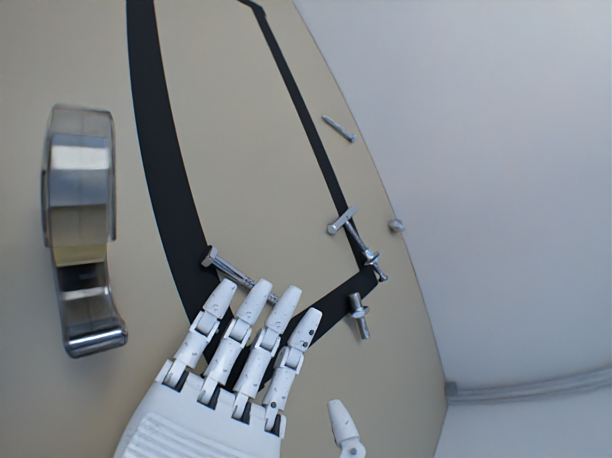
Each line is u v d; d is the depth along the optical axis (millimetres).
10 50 100
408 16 455
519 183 405
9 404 68
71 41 142
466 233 487
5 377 72
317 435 217
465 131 451
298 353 156
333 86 570
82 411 97
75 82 143
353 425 114
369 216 465
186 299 176
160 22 225
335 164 429
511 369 449
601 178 302
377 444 279
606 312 313
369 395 301
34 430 72
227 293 147
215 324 141
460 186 479
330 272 322
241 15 367
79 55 147
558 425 295
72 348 76
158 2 229
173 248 181
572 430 265
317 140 409
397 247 528
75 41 145
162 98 208
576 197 339
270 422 122
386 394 331
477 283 485
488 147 430
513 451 307
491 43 373
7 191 98
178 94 224
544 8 287
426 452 375
